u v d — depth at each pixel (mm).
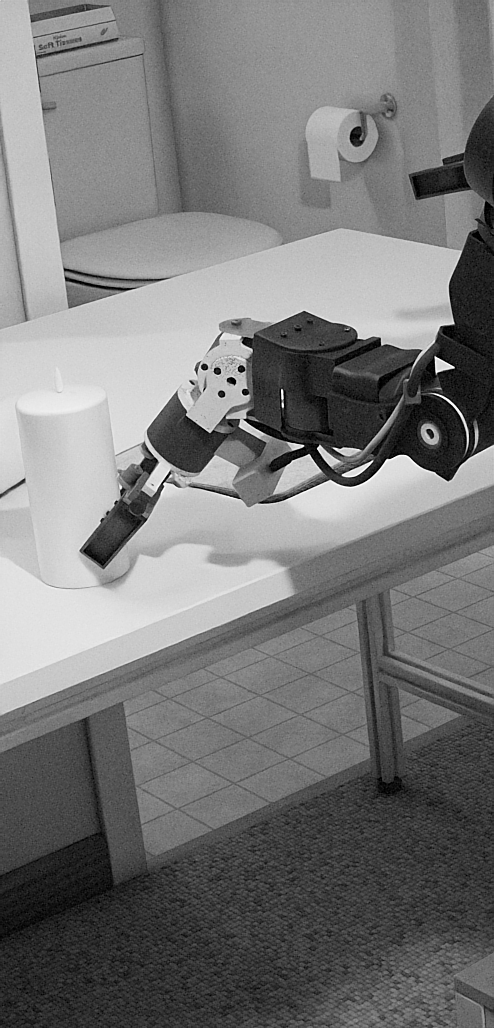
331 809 3076
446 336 1531
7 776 2797
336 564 1831
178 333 2470
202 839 3026
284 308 2522
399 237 4399
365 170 4419
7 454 1991
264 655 3581
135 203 4671
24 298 2638
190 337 2450
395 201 4374
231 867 2953
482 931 2738
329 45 4386
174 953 2764
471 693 2880
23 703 1662
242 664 3558
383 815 3044
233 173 4785
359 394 1609
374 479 1968
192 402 1730
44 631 1725
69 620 1741
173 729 3363
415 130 4258
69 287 4334
